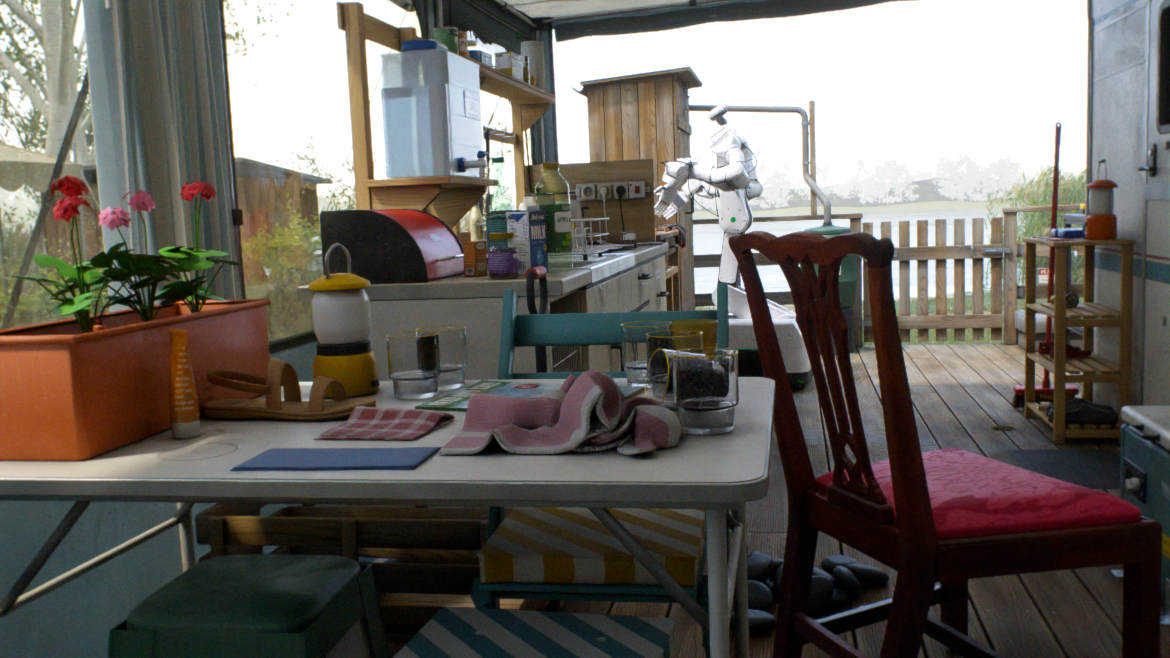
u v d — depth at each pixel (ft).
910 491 5.684
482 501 3.997
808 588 6.960
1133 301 13.741
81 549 6.106
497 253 8.088
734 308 19.061
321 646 4.757
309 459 4.164
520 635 4.506
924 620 5.851
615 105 21.095
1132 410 9.058
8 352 4.338
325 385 5.048
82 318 4.780
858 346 23.730
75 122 7.797
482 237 11.559
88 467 4.234
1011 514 5.953
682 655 7.901
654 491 3.648
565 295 8.535
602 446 4.133
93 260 4.741
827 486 6.680
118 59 6.114
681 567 5.049
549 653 4.311
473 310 8.042
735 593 5.571
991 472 6.625
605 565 5.108
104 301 18.028
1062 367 13.820
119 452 4.492
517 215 8.406
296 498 4.139
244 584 5.051
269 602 4.798
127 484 4.028
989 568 5.848
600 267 9.471
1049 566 5.900
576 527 5.579
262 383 5.260
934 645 7.885
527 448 4.151
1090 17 15.394
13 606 4.760
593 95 21.152
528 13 16.243
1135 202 13.585
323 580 5.060
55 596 5.903
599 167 14.853
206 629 4.657
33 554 5.747
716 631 3.972
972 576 5.839
